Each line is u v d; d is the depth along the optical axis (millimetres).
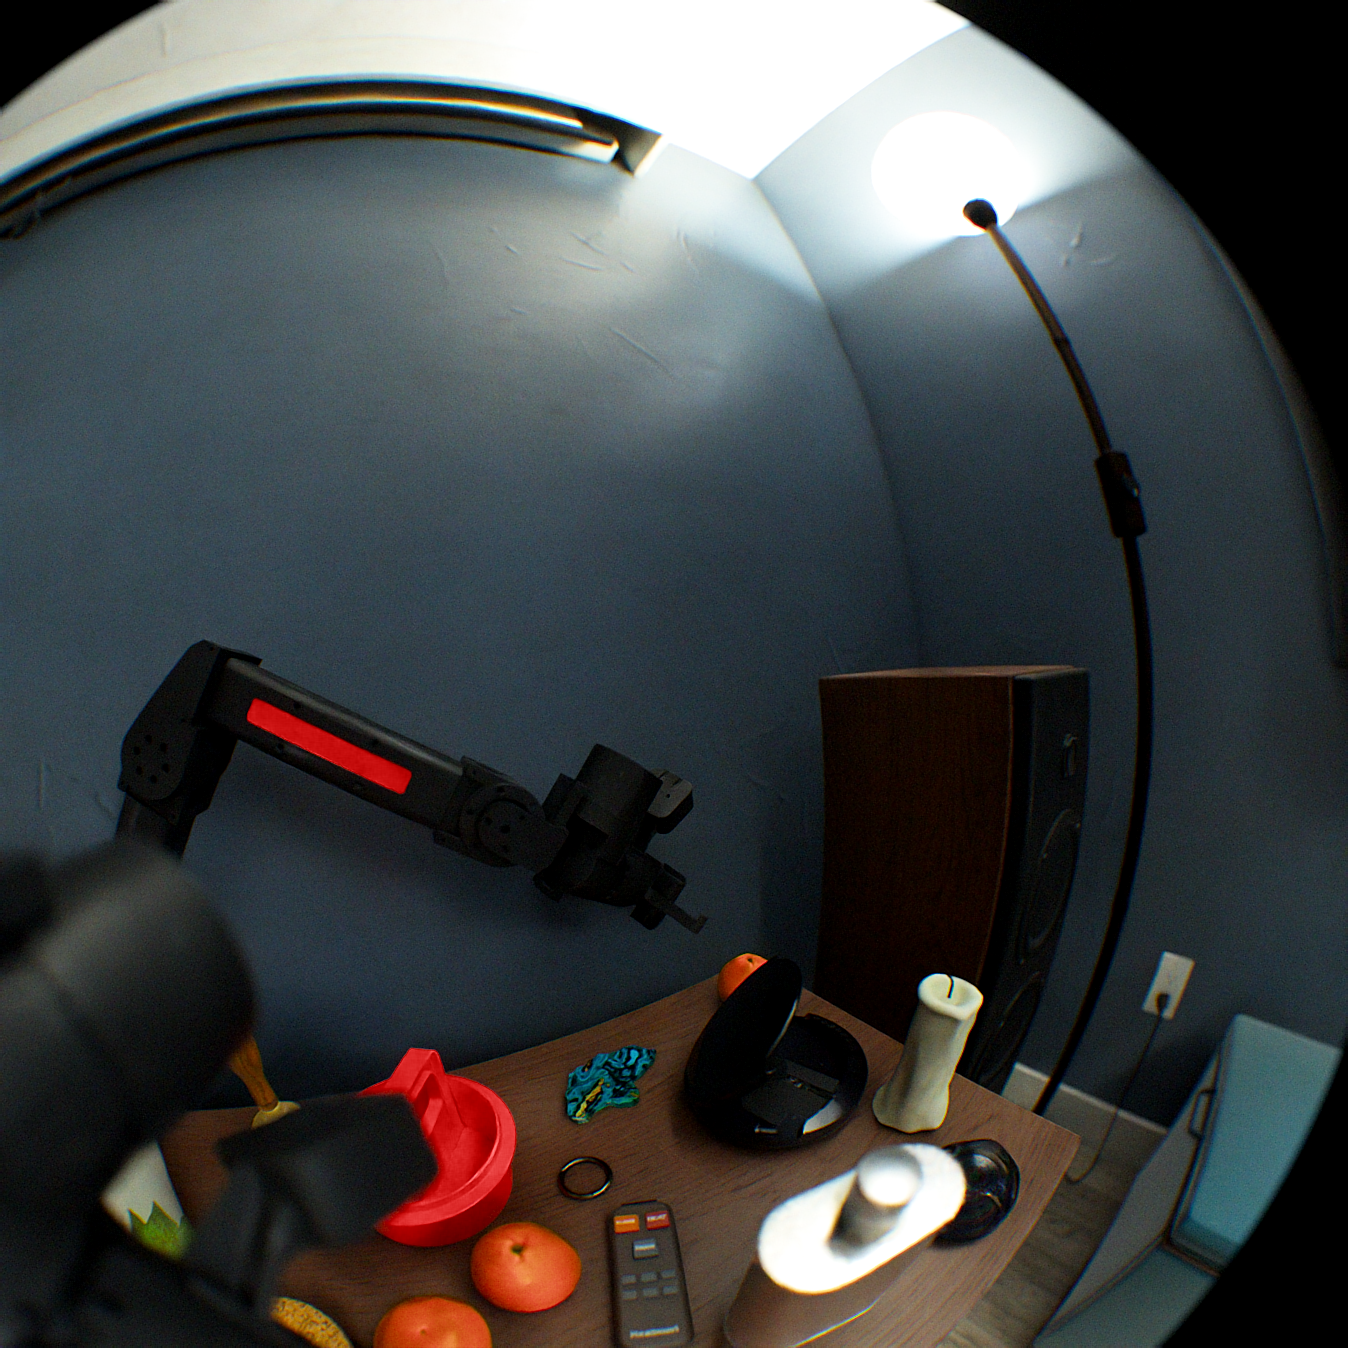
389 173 332
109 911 61
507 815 320
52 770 322
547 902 523
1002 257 236
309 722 293
